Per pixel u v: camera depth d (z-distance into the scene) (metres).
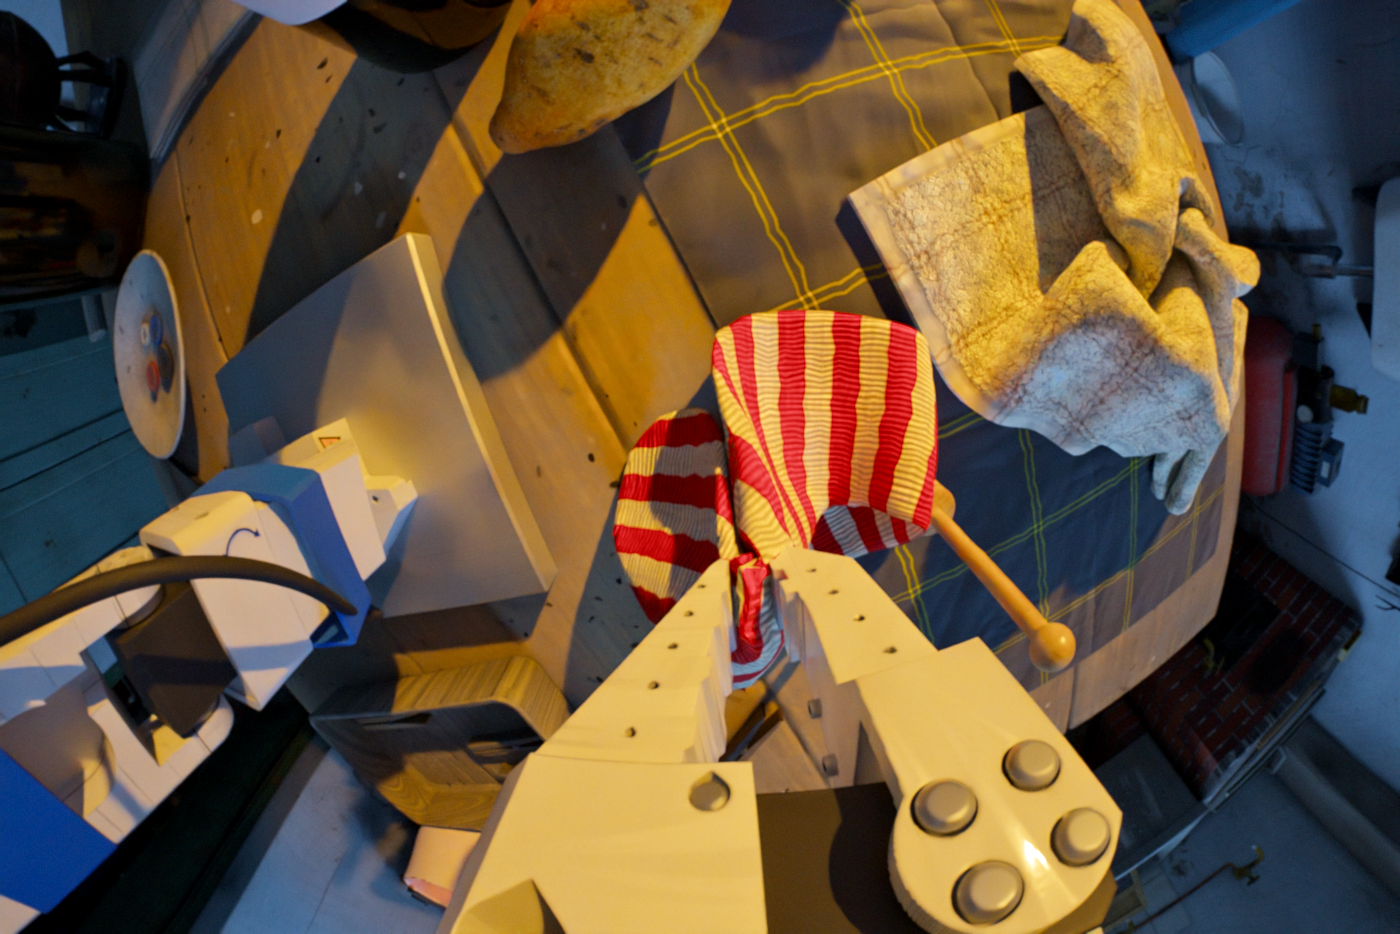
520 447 0.190
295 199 0.152
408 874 0.225
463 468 0.174
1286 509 0.732
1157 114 0.108
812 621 0.075
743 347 0.160
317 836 1.018
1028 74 0.115
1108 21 0.083
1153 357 0.108
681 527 0.153
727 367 0.149
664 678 0.068
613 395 0.181
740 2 0.124
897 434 0.154
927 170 0.140
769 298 0.164
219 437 0.196
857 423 0.167
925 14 0.117
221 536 0.077
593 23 0.094
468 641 0.230
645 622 0.217
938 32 0.120
